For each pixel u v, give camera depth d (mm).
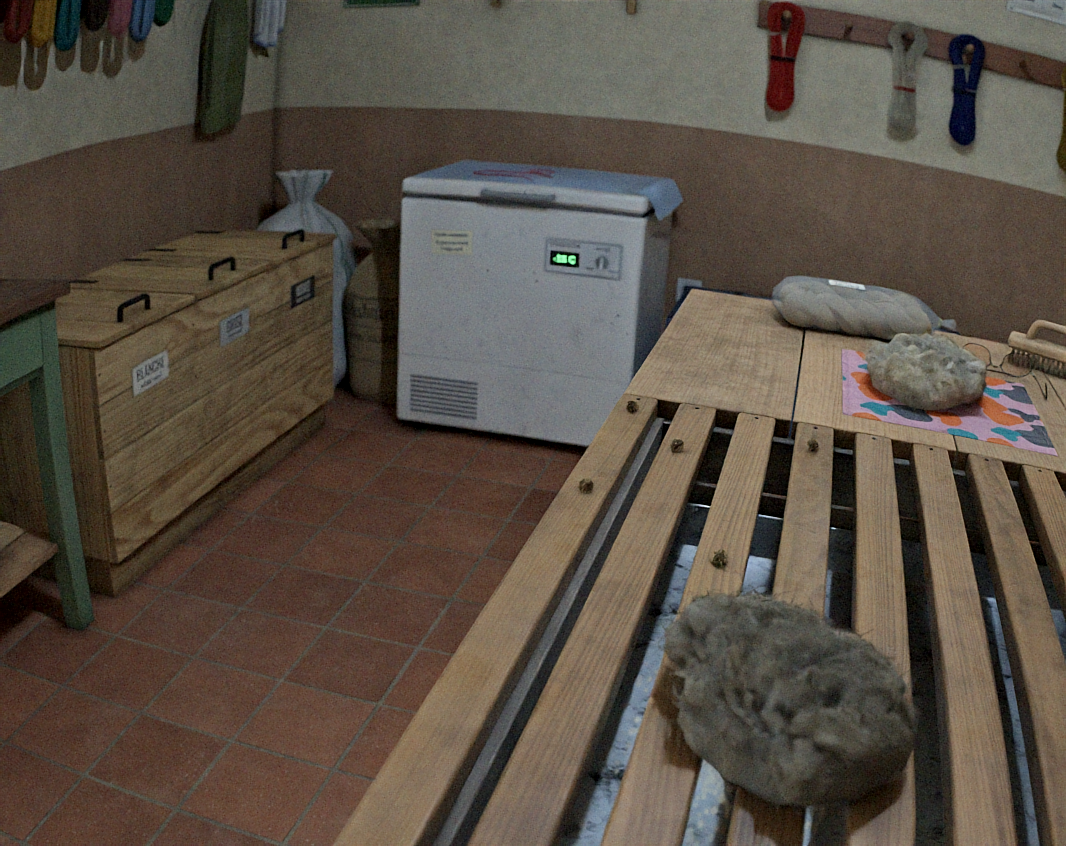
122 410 2140
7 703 1876
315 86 3449
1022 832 853
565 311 2994
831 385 1374
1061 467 1185
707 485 1282
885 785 642
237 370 2626
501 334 3073
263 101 3417
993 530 1002
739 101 3155
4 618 2152
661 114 3239
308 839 1666
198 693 1997
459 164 3230
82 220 2602
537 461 3146
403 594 2409
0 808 1601
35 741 1786
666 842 588
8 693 1906
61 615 2192
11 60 2061
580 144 3350
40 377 1865
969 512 1217
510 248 2947
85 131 2486
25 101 2182
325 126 3515
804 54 3025
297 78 3448
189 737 1870
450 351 3136
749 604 715
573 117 3311
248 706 1978
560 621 848
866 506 1028
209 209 3271
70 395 2056
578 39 3178
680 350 1456
